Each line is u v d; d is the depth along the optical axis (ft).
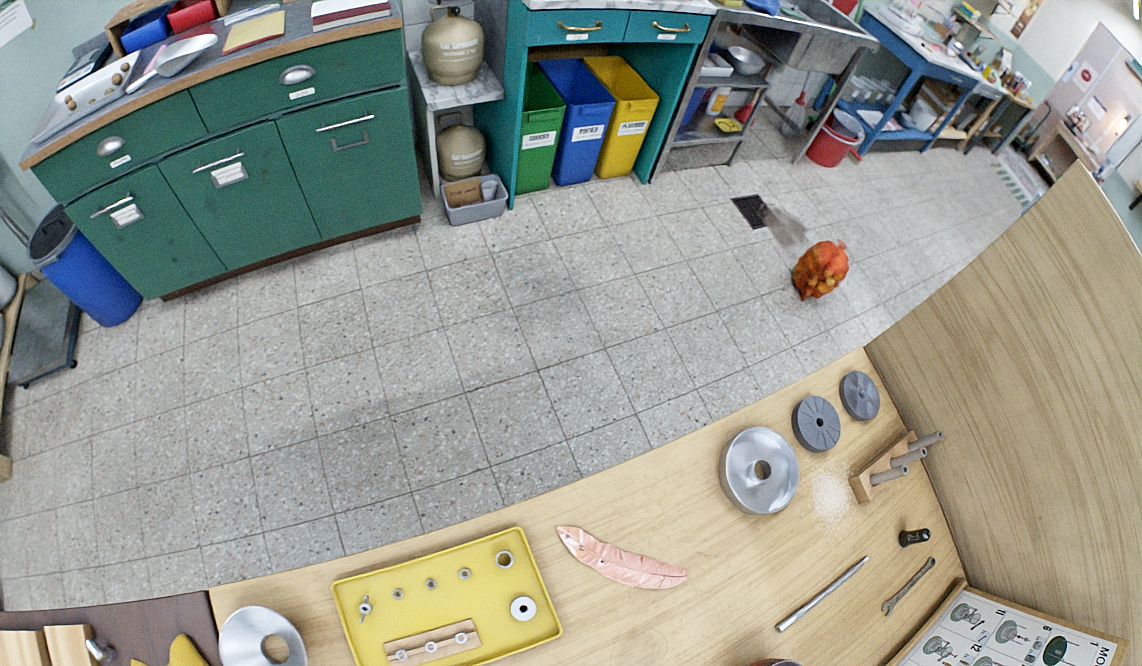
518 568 1.447
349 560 1.398
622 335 5.211
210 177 3.529
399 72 3.551
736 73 5.447
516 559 1.462
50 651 0.842
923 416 1.764
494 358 4.910
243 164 3.612
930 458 1.741
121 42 2.657
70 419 3.784
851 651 1.332
